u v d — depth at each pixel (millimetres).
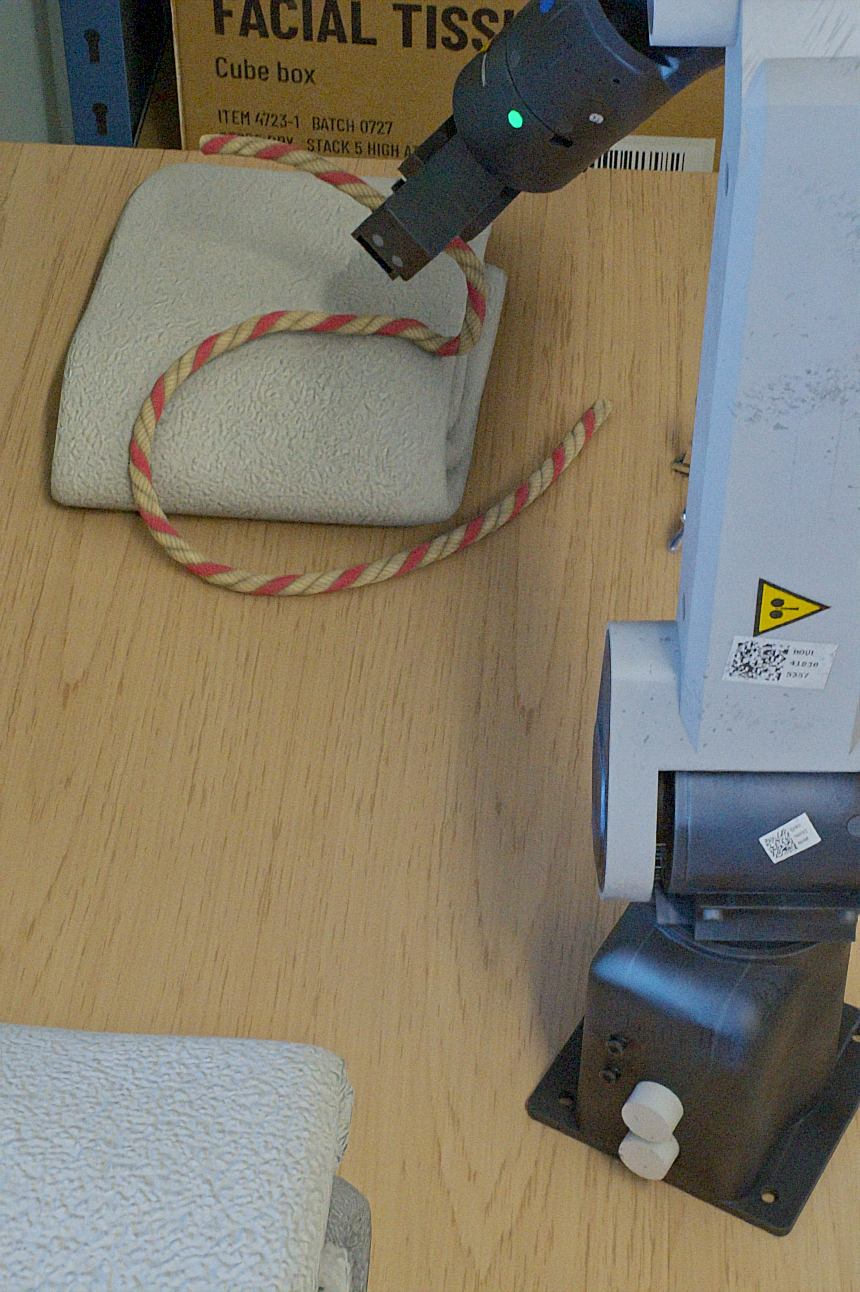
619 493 1044
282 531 1027
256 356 1027
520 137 909
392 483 1004
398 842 904
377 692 959
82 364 1032
